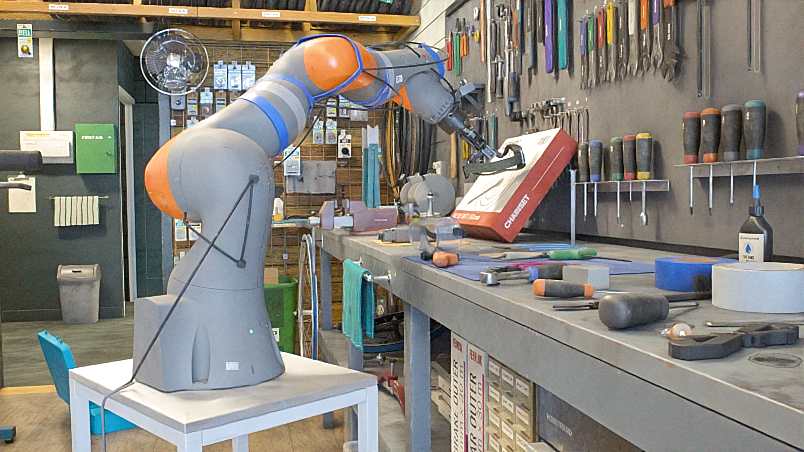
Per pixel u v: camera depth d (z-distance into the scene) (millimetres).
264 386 1213
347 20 3586
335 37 1533
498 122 2548
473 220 2026
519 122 2357
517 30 2251
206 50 3700
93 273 6151
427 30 3550
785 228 1204
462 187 2978
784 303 753
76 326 5853
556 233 2142
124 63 6598
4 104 5991
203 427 1036
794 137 1179
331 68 1510
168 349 1183
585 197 1860
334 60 1508
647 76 1609
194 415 1052
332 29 4100
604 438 786
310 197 4079
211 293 1218
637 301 676
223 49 3970
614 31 1746
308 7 4051
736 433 476
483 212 1995
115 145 6146
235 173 1206
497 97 2465
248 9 3477
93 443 3039
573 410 860
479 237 2123
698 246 1441
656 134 1580
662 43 1548
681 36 1479
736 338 576
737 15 1308
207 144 1218
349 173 4121
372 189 2687
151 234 7220
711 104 1390
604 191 1810
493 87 2509
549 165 1902
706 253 1446
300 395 1159
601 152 1791
